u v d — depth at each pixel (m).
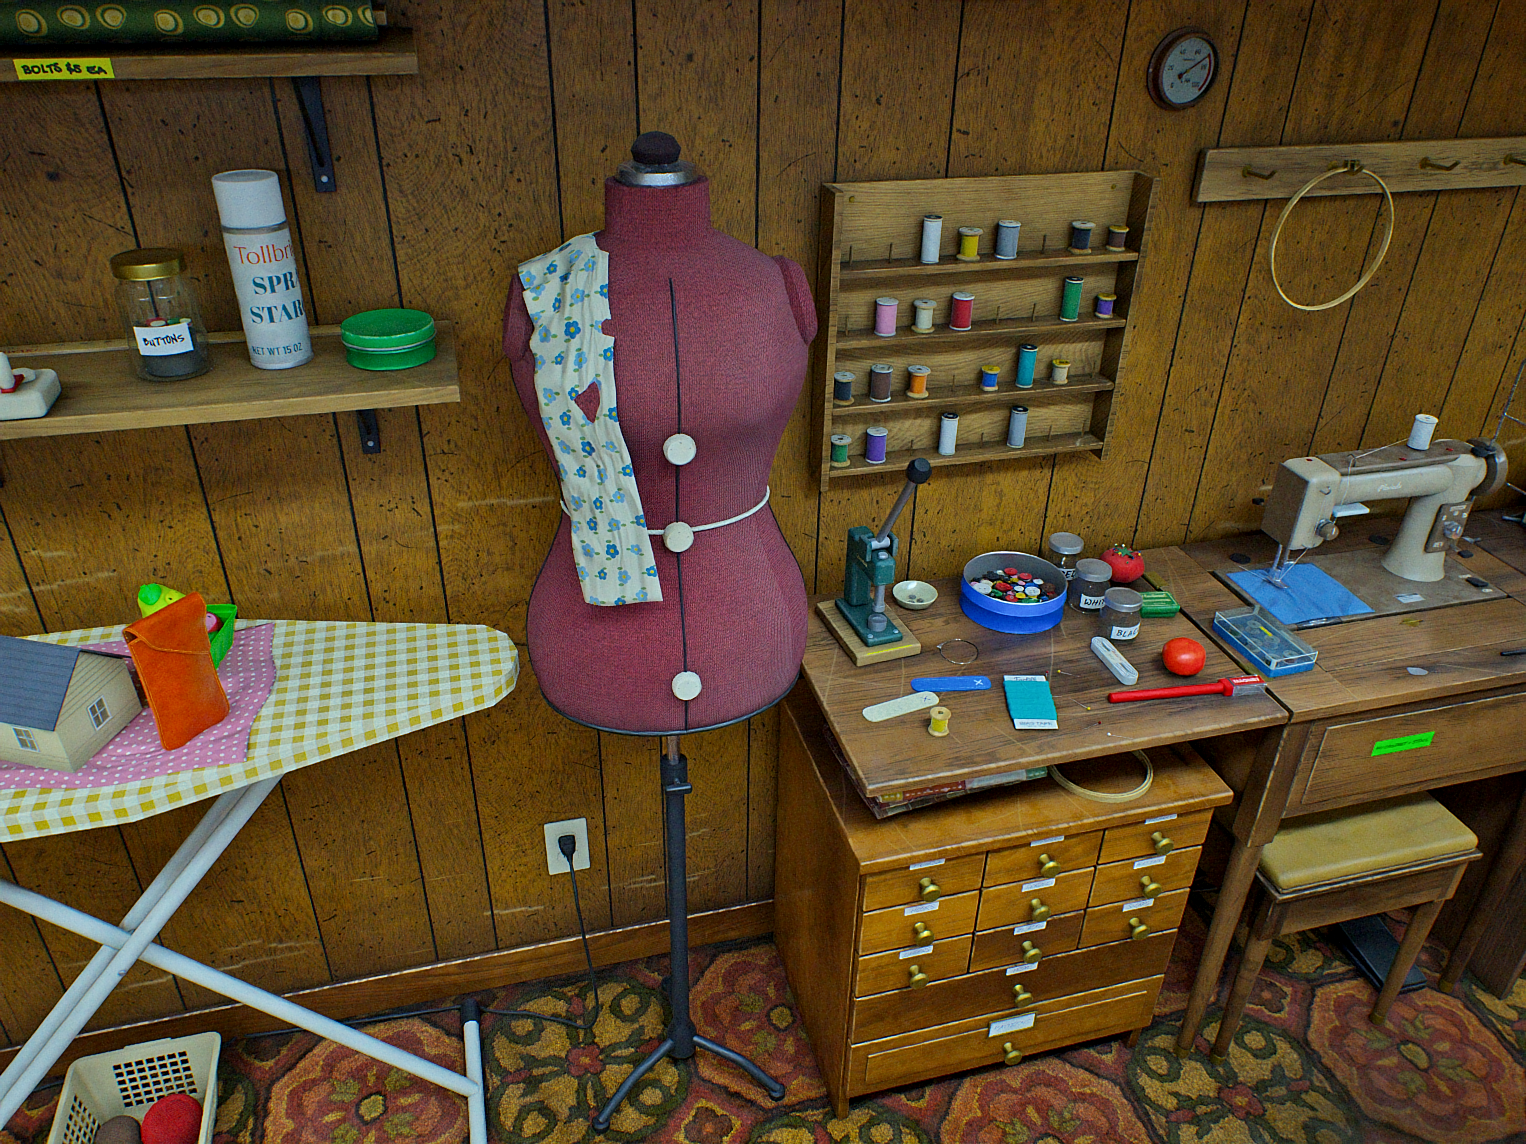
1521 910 1.973
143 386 1.218
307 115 1.183
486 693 1.373
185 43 1.064
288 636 1.453
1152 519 1.899
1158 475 1.855
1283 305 1.751
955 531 1.804
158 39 1.033
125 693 1.281
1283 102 1.579
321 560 1.547
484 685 1.371
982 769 1.413
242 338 1.340
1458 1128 1.829
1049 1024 1.803
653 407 1.147
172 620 1.201
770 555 1.355
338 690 1.358
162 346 1.205
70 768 1.218
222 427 1.422
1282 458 1.906
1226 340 1.756
